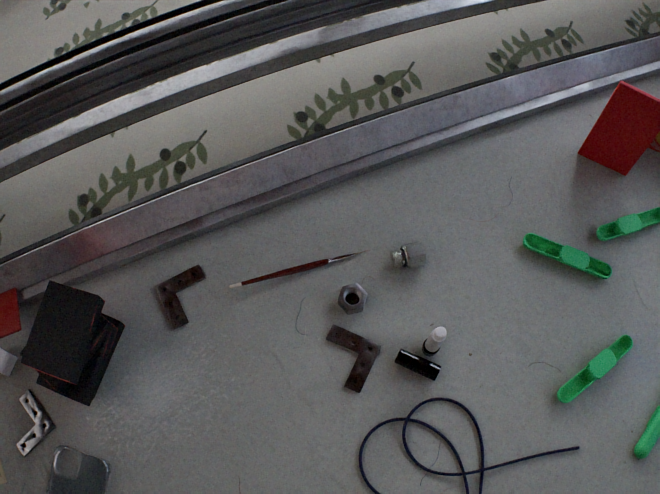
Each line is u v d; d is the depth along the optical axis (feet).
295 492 1.827
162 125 2.480
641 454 1.784
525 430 1.893
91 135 2.252
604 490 1.773
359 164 2.302
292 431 1.920
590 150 2.321
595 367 1.932
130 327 2.087
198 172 2.361
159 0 2.850
